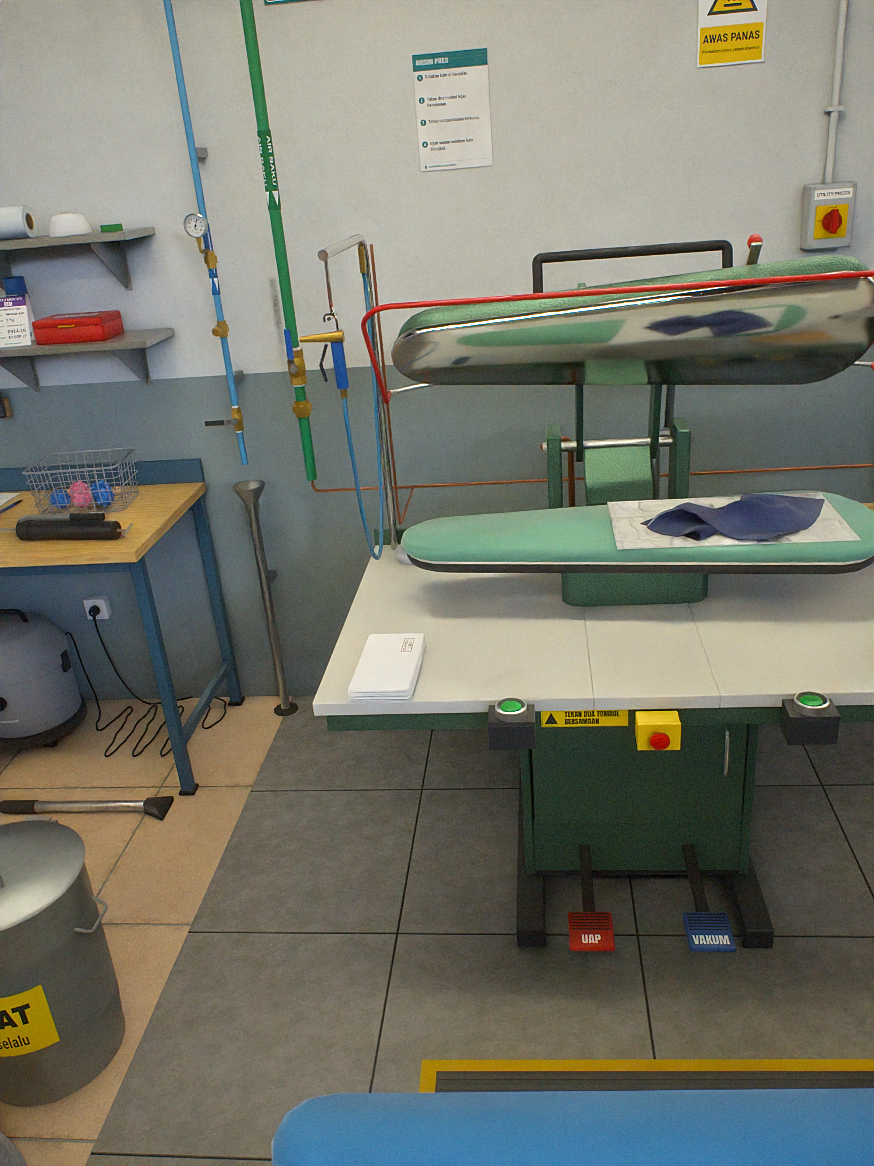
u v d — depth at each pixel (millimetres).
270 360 3003
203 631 3440
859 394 2888
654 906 2404
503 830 2721
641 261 2784
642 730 1793
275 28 2615
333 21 2595
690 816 2316
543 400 2980
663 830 2361
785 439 2965
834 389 2889
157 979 2309
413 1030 2115
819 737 1750
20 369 3006
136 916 2514
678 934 2313
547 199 2736
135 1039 2151
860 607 2088
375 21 2587
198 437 3131
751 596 2180
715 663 1913
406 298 2887
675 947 2276
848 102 2569
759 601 2153
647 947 2282
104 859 2740
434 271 2847
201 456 3158
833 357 2130
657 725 1785
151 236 2876
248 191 2798
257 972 2305
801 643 1961
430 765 3043
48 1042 1943
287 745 3215
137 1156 1890
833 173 2644
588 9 2532
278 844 2741
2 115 2769
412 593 2340
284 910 2492
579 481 3080
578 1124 736
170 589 3379
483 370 2190
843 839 2576
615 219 2743
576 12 2537
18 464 3228
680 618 2106
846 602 2115
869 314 1988
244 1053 2094
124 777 3114
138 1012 2221
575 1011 2129
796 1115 729
